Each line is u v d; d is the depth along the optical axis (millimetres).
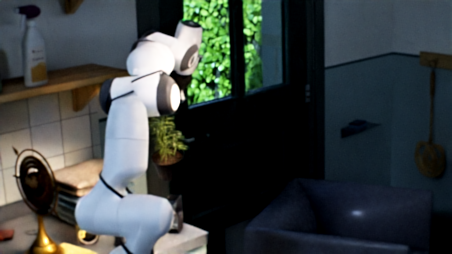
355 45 3994
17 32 2636
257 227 3106
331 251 2957
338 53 3904
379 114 4252
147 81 1986
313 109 3837
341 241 2940
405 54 4186
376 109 4224
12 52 2636
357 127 3976
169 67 2121
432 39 4036
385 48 4190
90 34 2850
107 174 1890
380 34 4135
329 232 3508
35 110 2732
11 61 2639
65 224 2668
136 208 1867
